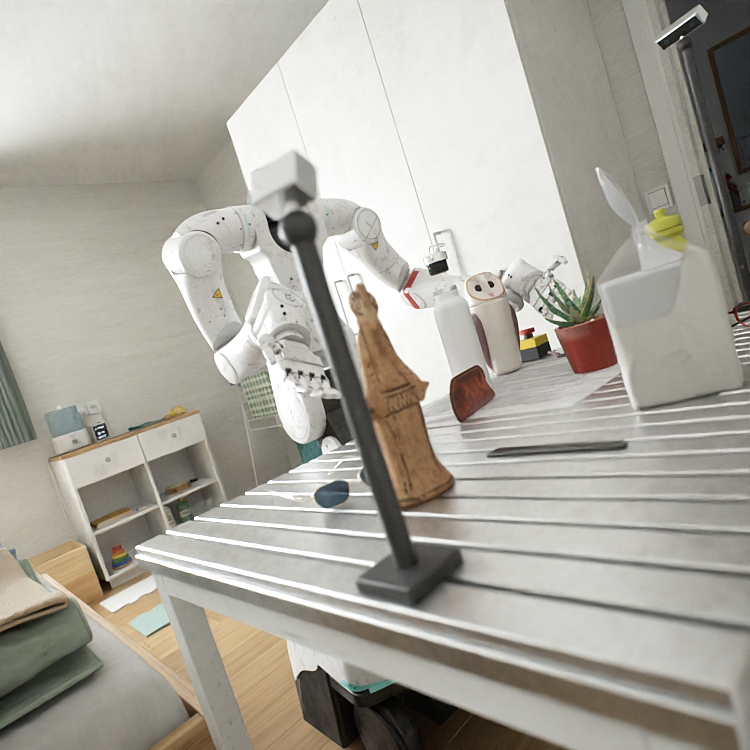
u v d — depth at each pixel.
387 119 1.889
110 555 3.318
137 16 2.207
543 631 0.291
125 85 2.640
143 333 3.656
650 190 1.873
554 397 0.859
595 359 0.959
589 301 0.972
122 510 3.236
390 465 0.572
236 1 2.305
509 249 1.689
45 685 0.864
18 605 0.995
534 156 1.549
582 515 0.414
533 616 0.307
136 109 2.878
